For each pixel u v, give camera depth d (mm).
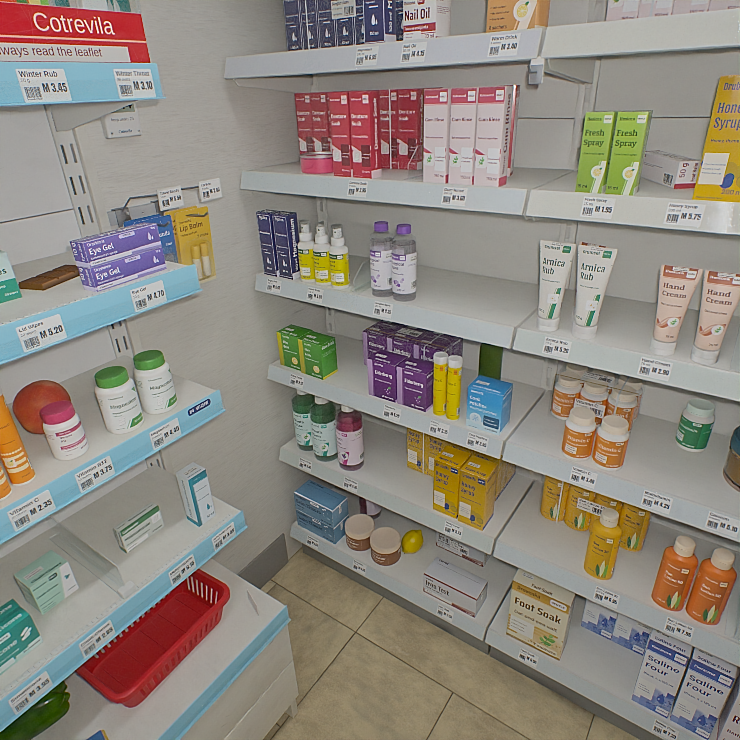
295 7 1130
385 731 1292
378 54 913
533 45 773
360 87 1243
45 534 1016
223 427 1386
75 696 988
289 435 1620
